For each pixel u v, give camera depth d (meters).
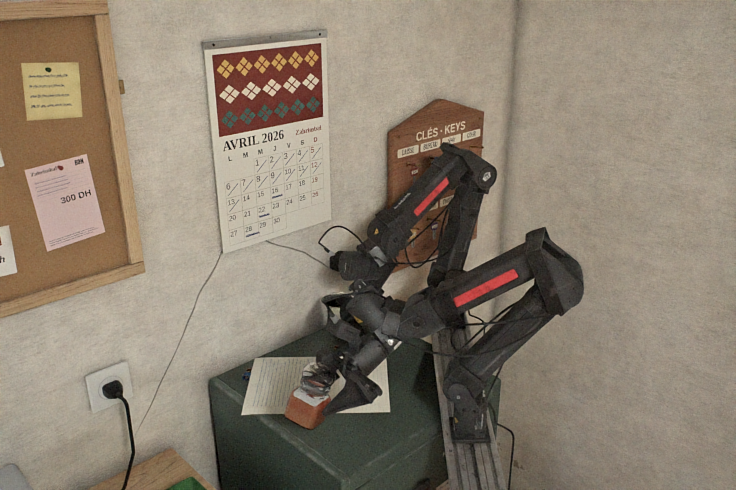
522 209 2.112
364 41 1.581
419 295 1.219
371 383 1.163
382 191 1.763
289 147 1.508
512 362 2.312
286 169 1.520
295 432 1.331
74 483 1.382
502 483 1.158
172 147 1.323
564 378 2.170
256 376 1.502
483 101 1.945
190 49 1.290
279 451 1.351
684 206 1.742
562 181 1.982
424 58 1.733
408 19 1.658
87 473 1.396
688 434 1.908
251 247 1.525
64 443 1.342
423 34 1.707
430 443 1.375
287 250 1.600
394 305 1.225
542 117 1.971
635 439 2.039
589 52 1.813
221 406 1.490
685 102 1.670
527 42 1.941
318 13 1.471
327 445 1.296
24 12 1.059
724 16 1.554
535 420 2.308
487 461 1.208
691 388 1.864
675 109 1.692
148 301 1.383
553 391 2.217
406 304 1.211
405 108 1.736
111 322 1.339
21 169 1.131
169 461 1.463
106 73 1.173
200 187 1.391
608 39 1.766
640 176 1.806
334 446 1.293
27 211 1.156
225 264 1.489
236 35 1.350
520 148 2.055
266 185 1.494
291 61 1.448
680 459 1.947
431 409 1.397
